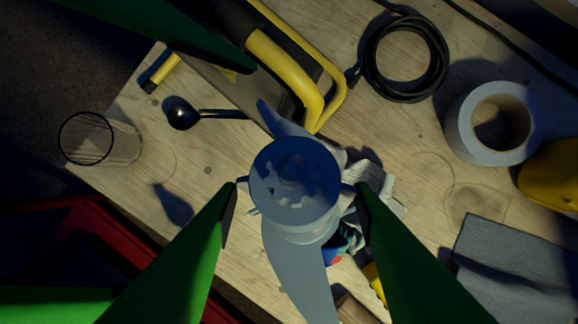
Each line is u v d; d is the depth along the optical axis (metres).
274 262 0.226
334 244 0.518
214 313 1.230
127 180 0.542
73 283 1.135
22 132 1.408
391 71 0.549
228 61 0.143
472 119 0.498
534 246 0.536
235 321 1.245
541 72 0.549
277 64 0.250
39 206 1.031
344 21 0.553
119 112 0.546
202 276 0.102
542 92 0.548
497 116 0.546
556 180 0.453
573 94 0.548
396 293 0.095
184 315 0.087
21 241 1.389
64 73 1.419
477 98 0.499
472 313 0.083
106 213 1.264
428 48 0.551
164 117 0.546
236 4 0.249
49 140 1.407
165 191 0.541
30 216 1.394
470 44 0.551
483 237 0.535
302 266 0.225
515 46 0.545
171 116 0.533
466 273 0.501
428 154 0.544
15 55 1.422
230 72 0.390
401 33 0.552
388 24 0.530
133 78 0.549
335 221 0.230
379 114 0.546
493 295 0.519
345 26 0.553
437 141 0.544
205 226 0.119
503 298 0.517
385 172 0.495
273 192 0.133
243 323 1.375
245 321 1.375
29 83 1.417
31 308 0.114
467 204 0.540
